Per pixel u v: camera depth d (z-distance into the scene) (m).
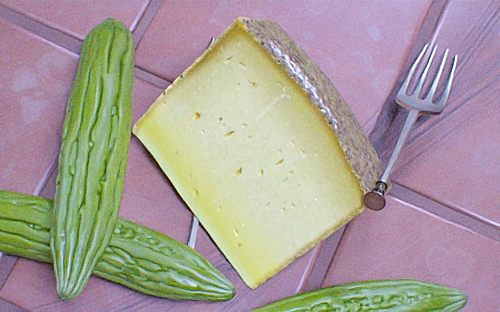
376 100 0.652
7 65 0.643
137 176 0.622
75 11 0.660
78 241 0.535
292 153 0.561
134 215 0.613
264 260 0.590
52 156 0.623
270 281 0.604
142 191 0.619
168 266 0.564
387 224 0.622
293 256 0.579
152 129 0.605
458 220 0.629
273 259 0.586
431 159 0.640
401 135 0.587
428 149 0.643
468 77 0.663
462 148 0.644
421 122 0.647
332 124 0.543
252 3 0.672
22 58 0.646
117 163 0.561
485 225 0.629
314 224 0.566
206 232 0.612
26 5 0.659
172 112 0.595
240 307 0.597
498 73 0.666
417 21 0.675
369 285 0.578
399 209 0.626
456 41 0.672
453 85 0.660
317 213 0.563
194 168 0.597
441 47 0.670
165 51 0.655
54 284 0.594
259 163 0.573
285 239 0.578
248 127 0.570
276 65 0.551
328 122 0.545
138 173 0.623
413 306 0.570
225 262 0.604
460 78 0.662
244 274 0.600
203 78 0.577
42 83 0.640
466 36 0.674
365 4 0.677
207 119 0.583
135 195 0.618
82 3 0.663
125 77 0.603
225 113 0.576
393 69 0.661
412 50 0.670
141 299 0.595
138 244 0.568
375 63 0.662
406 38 0.670
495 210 0.631
